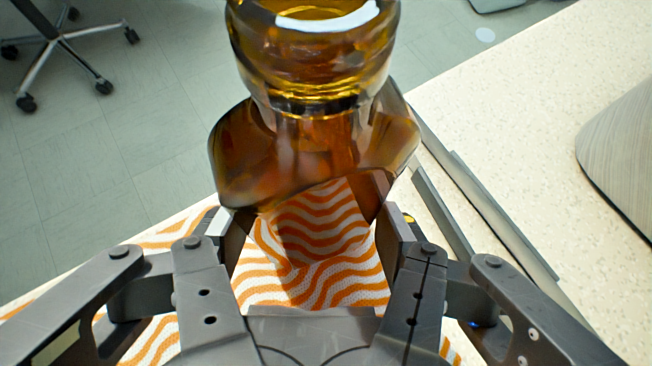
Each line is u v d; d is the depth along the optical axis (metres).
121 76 1.327
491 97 0.238
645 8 0.281
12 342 0.064
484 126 0.228
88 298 0.076
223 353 0.056
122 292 0.091
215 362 0.055
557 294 0.173
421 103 0.234
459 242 0.181
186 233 0.191
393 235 0.119
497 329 0.102
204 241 0.102
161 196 1.137
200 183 1.161
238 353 0.056
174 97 1.297
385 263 0.129
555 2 1.588
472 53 1.440
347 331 0.073
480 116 0.231
